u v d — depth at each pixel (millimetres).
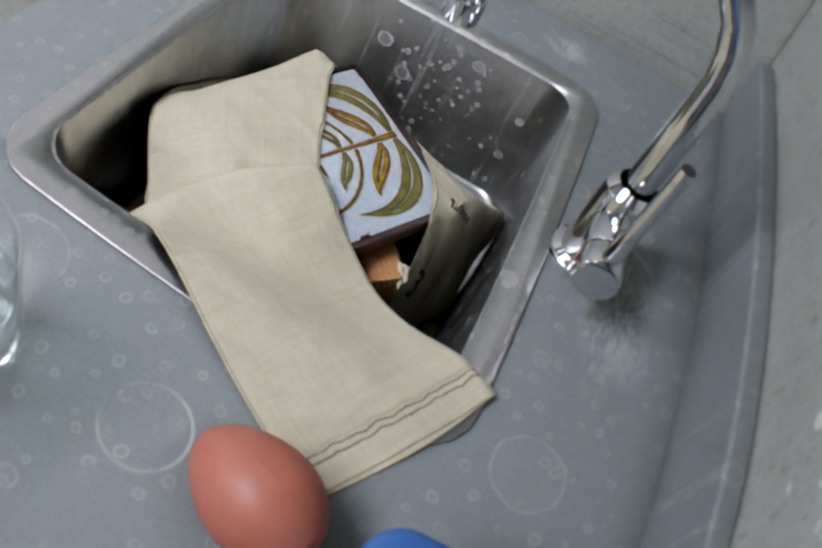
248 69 771
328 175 550
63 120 501
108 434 355
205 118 561
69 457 341
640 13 738
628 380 448
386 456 377
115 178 615
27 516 312
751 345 394
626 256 448
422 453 386
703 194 608
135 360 390
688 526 322
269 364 403
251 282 446
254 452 314
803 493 262
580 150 608
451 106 737
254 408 384
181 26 605
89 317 402
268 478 302
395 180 558
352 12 744
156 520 328
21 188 455
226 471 307
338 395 397
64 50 556
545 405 424
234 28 686
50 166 470
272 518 292
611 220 462
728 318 441
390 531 269
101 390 372
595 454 403
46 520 314
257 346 409
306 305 450
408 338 453
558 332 467
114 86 539
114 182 617
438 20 700
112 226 448
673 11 717
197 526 331
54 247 430
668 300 508
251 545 291
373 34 744
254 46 754
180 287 429
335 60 783
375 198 543
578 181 582
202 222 487
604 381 445
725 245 519
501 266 501
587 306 489
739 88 715
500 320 462
